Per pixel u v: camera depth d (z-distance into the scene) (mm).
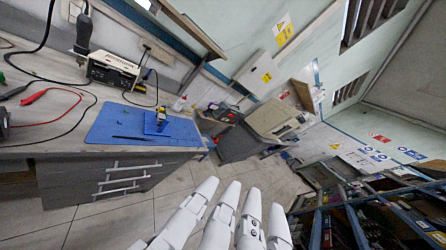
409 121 2606
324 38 1008
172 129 531
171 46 673
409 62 1655
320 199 1688
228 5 610
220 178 1478
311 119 2917
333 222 1177
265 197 1685
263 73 981
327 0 759
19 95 290
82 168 341
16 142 222
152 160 458
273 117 1308
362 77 2083
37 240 516
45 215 576
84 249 562
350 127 3211
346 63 1448
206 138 1322
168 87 859
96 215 667
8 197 559
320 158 3464
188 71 831
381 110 2906
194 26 488
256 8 663
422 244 938
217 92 1098
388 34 1263
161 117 422
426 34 1300
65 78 419
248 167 2113
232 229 60
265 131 1329
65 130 285
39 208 582
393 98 2441
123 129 380
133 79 534
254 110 1620
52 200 445
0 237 478
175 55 707
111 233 646
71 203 536
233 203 78
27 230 521
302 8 747
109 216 692
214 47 571
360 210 1138
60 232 562
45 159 264
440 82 1636
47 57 454
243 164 2099
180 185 1100
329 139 3440
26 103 278
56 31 478
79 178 381
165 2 397
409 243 974
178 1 538
